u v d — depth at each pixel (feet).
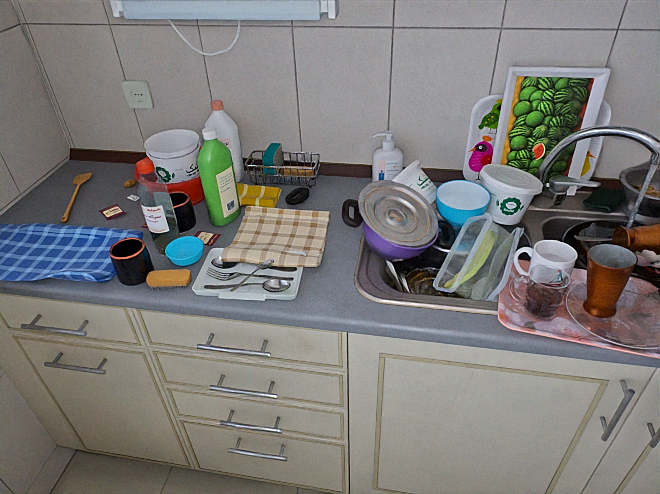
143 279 3.524
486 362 3.305
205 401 4.258
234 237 4.001
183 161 4.133
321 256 3.738
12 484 4.802
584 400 3.361
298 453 4.519
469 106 4.167
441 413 3.747
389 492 4.661
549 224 4.096
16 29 4.395
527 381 3.347
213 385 3.872
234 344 3.686
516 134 4.127
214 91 4.509
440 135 4.374
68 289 3.573
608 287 2.928
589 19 3.612
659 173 4.045
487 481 4.225
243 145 4.806
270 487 5.317
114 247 3.499
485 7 3.687
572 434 3.614
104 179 4.845
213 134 3.713
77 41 4.451
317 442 4.325
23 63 4.504
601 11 3.567
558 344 3.014
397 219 3.764
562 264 3.103
